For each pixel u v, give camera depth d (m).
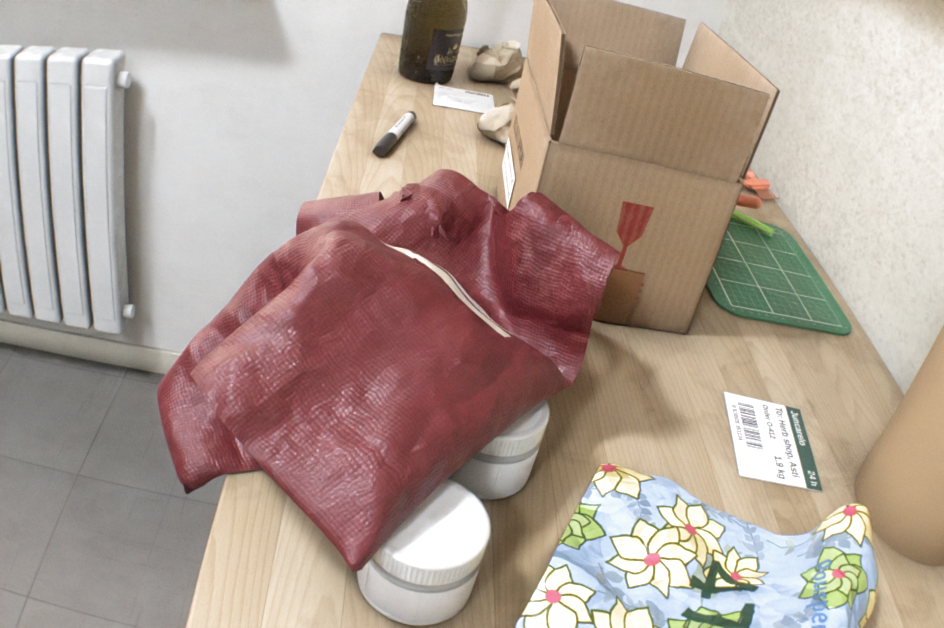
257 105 1.423
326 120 1.445
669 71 0.542
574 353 0.513
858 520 0.449
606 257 0.481
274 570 0.407
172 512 1.459
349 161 0.849
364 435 0.379
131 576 1.308
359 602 0.402
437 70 1.105
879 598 0.457
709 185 0.602
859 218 0.831
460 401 0.409
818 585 0.412
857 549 0.429
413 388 0.401
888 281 0.758
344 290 0.412
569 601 0.414
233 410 0.372
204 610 0.374
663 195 0.607
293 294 0.402
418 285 0.436
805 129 0.984
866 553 0.428
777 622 0.399
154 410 1.678
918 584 0.471
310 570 0.412
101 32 1.317
